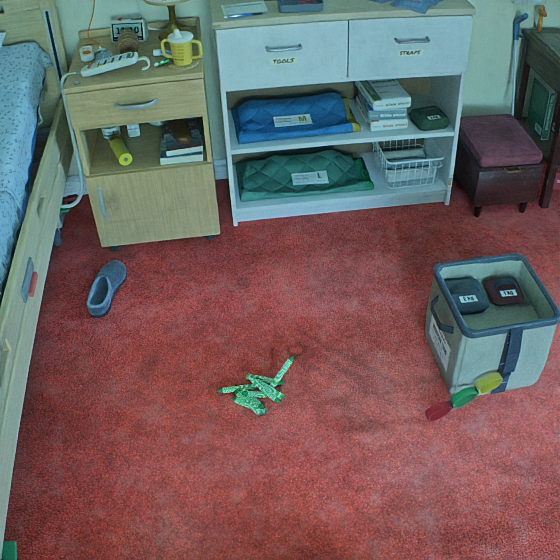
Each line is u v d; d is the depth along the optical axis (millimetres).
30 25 2312
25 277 1762
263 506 1780
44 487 1831
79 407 2049
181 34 2138
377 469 1855
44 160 2127
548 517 1704
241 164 2847
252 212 2714
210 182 2432
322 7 2178
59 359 2202
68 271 2541
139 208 2465
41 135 2547
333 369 2138
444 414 1965
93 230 2729
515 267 2082
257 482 1838
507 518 1713
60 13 2403
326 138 2533
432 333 2109
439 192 2735
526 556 1624
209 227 2562
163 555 1674
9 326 1600
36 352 2228
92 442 1949
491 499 1760
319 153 2830
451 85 2511
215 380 2120
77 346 2245
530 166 2543
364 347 2203
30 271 1805
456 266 2048
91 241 2675
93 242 2669
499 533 1681
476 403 2011
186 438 1956
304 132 2502
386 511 1753
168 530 1730
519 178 2576
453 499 1769
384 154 2840
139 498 1805
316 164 2792
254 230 2688
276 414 2013
